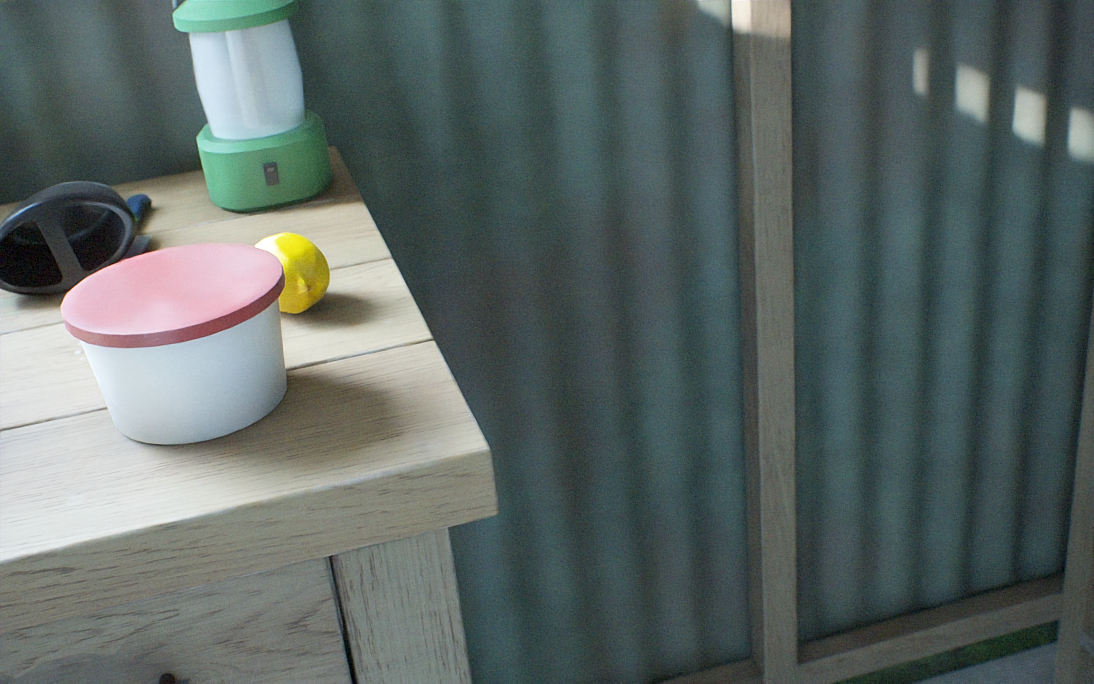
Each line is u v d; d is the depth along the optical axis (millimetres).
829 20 1405
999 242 1587
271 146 1073
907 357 1605
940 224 1554
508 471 1522
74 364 869
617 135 1391
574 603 1620
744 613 1702
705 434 1587
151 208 1131
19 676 734
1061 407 1709
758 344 1480
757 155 1380
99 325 727
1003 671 1779
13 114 1211
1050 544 1806
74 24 1196
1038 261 1603
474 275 1400
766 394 1511
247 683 778
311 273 877
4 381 856
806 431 1610
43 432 789
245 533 702
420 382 799
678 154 1413
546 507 1557
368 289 932
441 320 1427
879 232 1535
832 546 1712
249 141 1072
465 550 1560
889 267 1557
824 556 1720
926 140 1484
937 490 1723
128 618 737
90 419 798
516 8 1293
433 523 732
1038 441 1738
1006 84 1500
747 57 1339
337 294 929
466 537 1553
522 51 1313
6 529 696
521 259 1412
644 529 1616
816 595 1741
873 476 1686
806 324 1545
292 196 1095
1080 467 1591
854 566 1721
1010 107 1512
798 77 1407
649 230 1444
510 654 1627
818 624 1766
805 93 1420
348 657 872
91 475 738
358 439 745
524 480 1542
